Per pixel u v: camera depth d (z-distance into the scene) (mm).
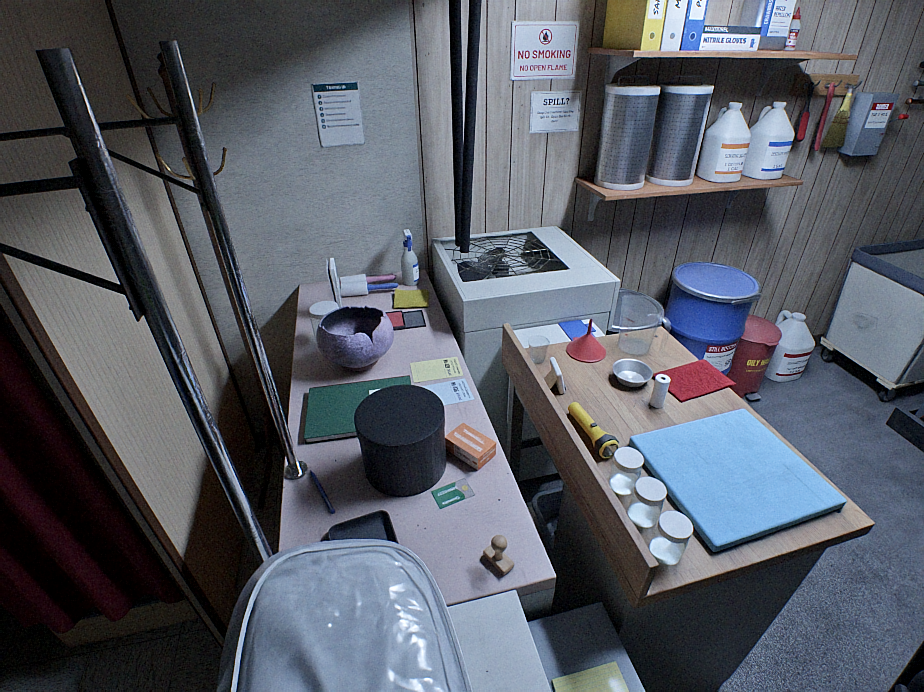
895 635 1568
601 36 1730
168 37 1424
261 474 2236
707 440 1112
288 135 1662
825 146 2228
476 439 1160
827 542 921
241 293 859
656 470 1044
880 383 2518
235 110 1579
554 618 940
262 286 1937
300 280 1964
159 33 1413
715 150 1882
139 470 1175
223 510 1725
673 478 1021
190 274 1759
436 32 1600
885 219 2589
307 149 1702
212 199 761
